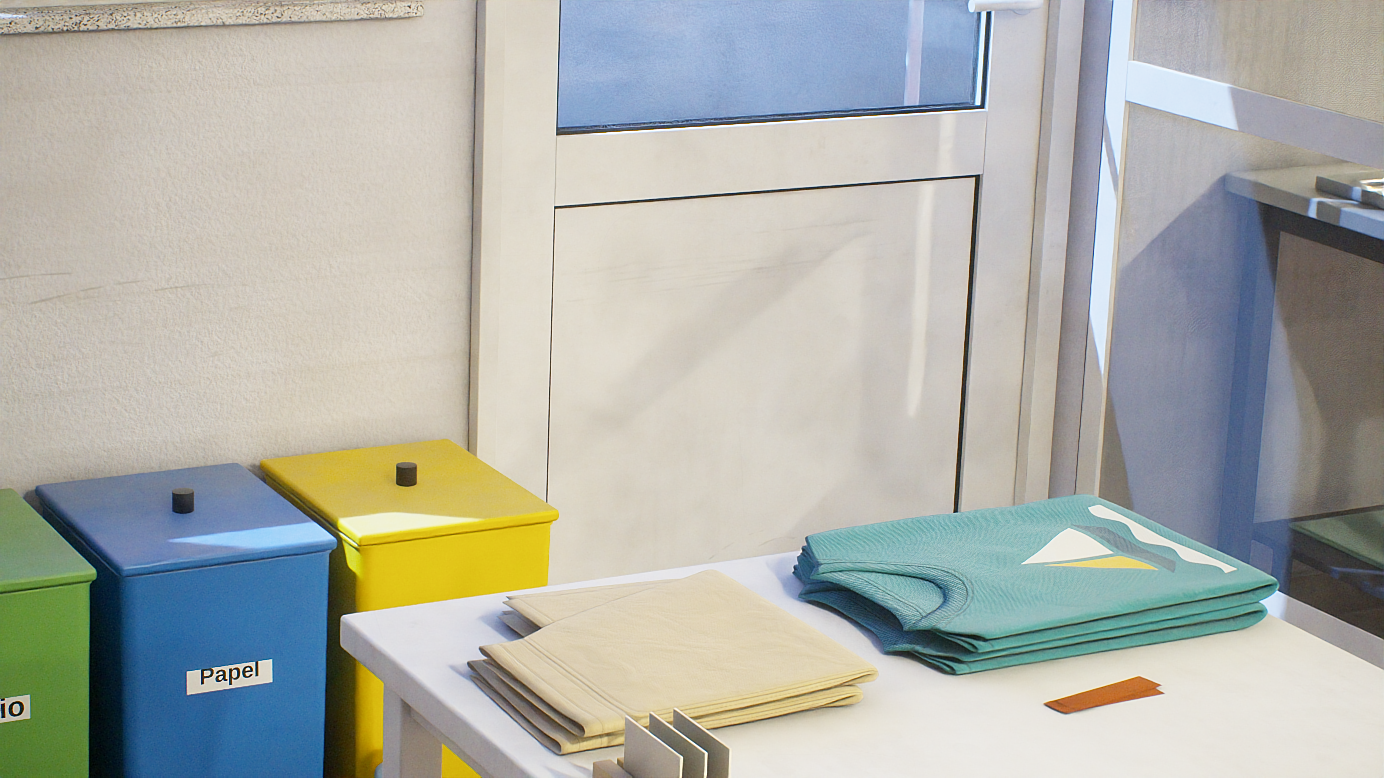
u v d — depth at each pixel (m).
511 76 4.179
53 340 3.851
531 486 4.363
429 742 2.555
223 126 3.888
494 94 4.029
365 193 4.008
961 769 2.279
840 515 4.658
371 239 4.029
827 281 4.535
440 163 4.050
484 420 4.149
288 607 3.694
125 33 3.793
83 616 3.568
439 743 2.560
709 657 2.409
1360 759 2.328
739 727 2.343
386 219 4.033
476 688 2.402
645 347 4.411
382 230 4.034
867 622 2.567
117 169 3.834
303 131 3.943
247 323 3.974
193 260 3.915
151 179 3.859
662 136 4.319
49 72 3.759
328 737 3.894
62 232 3.820
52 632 3.553
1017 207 4.653
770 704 2.355
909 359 4.645
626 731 2.192
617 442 4.430
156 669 3.631
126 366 3.908
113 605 3.622
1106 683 2.466
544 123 4.223
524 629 2.514
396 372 4.098
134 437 3.939
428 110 4.021
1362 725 2.397
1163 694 2.447
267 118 3.914
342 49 3.940
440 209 4.067
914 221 4.583
